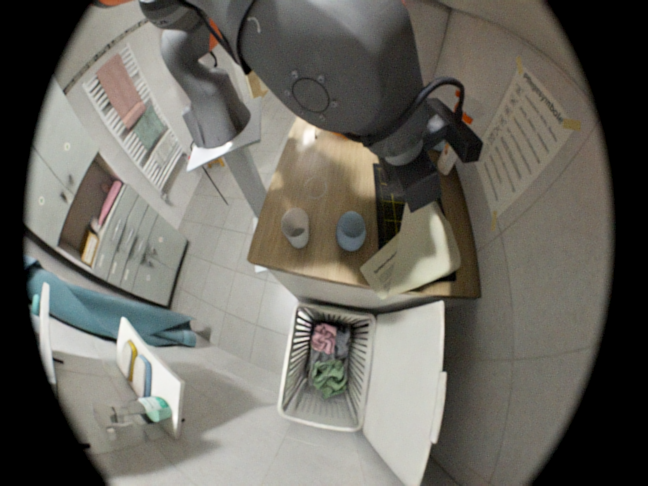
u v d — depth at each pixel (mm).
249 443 300
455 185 447
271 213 437
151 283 956
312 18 64
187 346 774
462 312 379
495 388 174
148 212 905
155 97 904
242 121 559
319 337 825
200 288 1269
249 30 73
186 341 750
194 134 522
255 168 857
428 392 258
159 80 876
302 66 87
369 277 357
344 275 364
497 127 255
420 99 113
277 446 327
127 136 708
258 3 58
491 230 301
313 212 430
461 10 239
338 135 525
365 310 690
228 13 64
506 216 249
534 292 145
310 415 522
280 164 506
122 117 595
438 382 245
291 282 488
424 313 359
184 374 478
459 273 340
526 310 157
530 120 141
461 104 138
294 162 505
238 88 1790
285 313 1180
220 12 65
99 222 517
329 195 448
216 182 1746
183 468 119
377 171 470
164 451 124
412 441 230
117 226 631
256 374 878
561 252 90
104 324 269
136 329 436
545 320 104
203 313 1183
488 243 312
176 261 1249
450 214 407
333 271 369
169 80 987
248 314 1182
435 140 189
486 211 326
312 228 413
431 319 329
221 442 256
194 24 211
